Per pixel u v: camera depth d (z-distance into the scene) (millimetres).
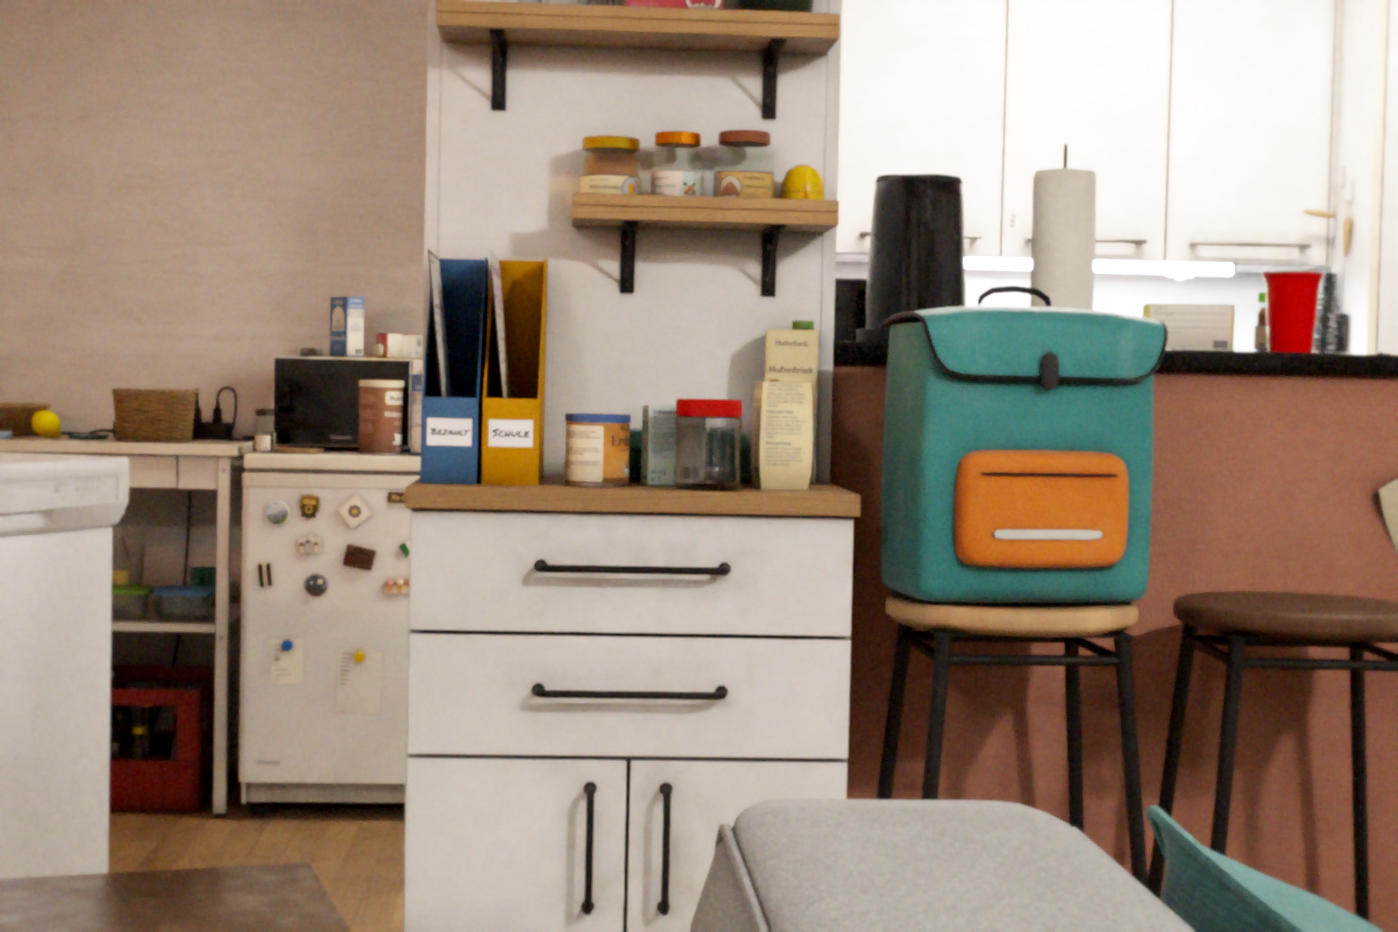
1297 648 2974
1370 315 4841
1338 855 2990
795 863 919
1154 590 2957
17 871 3548
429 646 2535
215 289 5236
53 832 3645
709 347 2876
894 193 3026
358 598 4689
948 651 2554
